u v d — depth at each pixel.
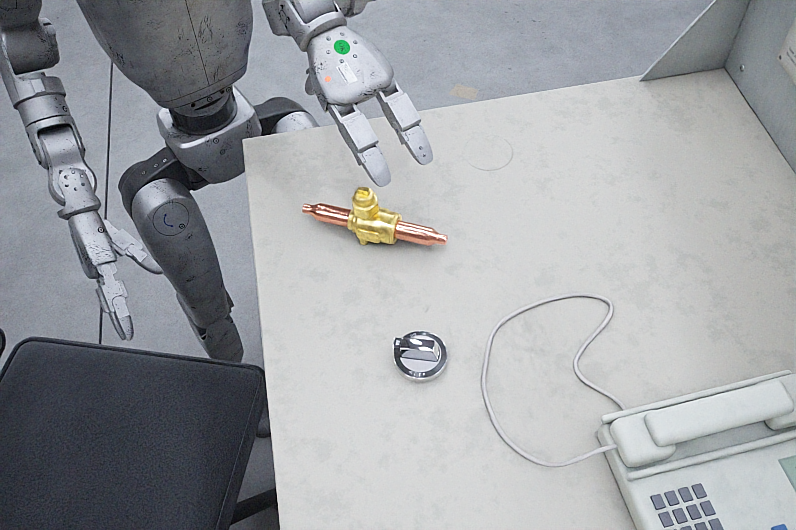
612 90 1.065
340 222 0.919
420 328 0.855
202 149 1.094
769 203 0.940
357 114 0.815
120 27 0.886
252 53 2.370
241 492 1.571
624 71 2.261
